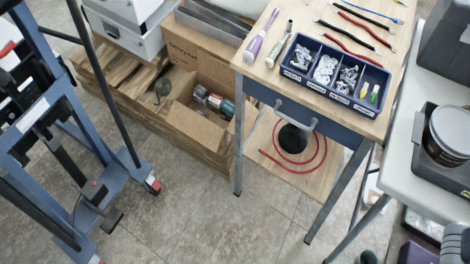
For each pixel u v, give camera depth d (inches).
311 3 36.47
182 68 62.07
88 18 62.33
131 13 52.27
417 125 27.97
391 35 33.56
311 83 28.65
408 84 33.02
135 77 60.71
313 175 45.19
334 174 45.29
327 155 46.96
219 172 58.35
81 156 61.22
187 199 56.47
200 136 48.97
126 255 51.37
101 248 51.95
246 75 31.29
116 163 52.74
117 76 60.80
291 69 28.99
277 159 46.57
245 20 56.91
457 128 26.30
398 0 36.58
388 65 31.16
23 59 35.23
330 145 47.90
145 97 58.95
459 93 32.39
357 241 52.59
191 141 55.84
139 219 54.56
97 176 58.94
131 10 51.68
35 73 37.43
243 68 30.95
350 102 27.52
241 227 53.77
